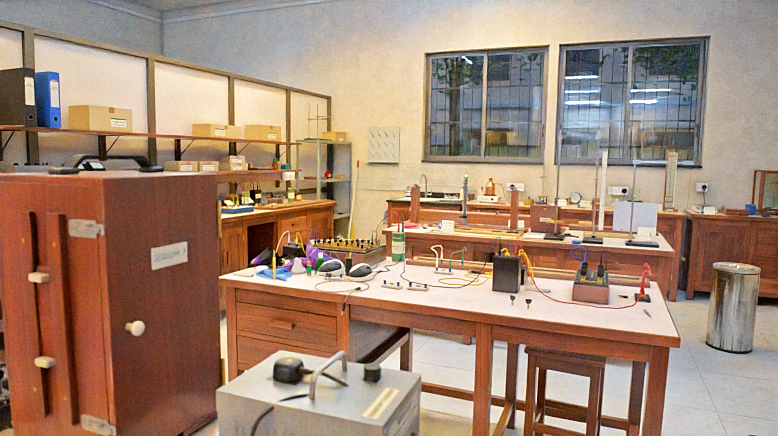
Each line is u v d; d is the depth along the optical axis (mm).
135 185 674
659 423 1602
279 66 7091
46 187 662
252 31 7214
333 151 6883
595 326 1636
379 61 6498
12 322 715
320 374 705
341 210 6922
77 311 663
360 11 6534
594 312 1790
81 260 651
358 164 6722
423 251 3738
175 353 759
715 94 5090
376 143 6611
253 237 4898
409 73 6356
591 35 5496
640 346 1609
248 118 5314
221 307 4086
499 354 3504
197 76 4613
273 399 655
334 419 615
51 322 675
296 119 6136
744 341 3517
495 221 4164
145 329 702
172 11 7760
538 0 5675
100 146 3729
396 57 6403
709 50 5098
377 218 6721
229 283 2206
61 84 3444
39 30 3253
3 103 3018
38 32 3248
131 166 4019
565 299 1957
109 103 3800
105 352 652
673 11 5163
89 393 672
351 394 674
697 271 4896
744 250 4702
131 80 3967
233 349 2267
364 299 1951
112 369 653
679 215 4757
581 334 1648
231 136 4716
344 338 2033
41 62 3305
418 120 6369
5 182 691
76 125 3433
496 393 2909
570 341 1694
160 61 4212
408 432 695
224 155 5011
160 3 7447
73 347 673
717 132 5116
